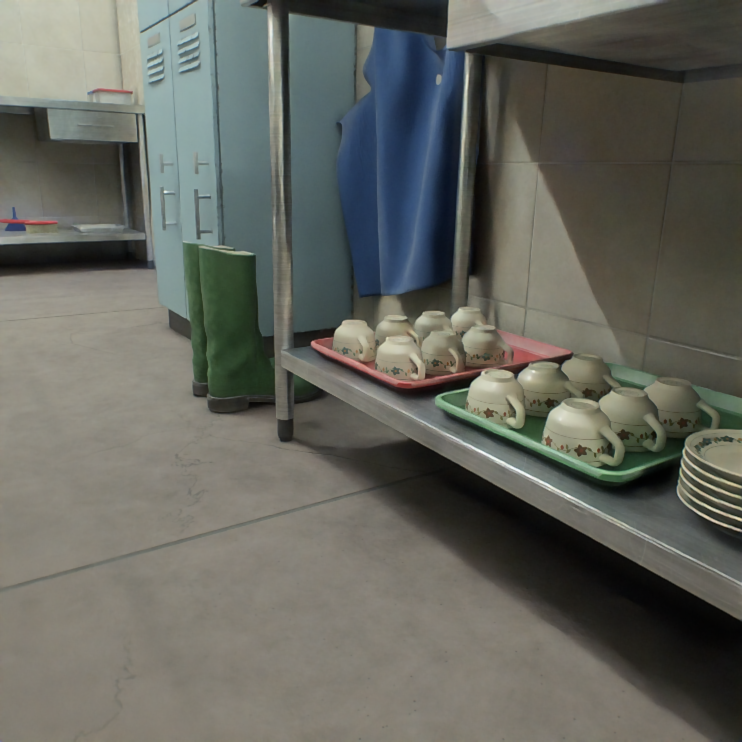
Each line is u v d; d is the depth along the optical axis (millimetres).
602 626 833
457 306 1544
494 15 692
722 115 1048
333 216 1944
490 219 1510
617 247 1241
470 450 863
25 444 1346
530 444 815
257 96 1738
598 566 962
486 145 1488
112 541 1002
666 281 1168
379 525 1062
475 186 1536
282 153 1218
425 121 1631
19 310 2602
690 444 686
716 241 1084
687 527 671
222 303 1468
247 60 1701
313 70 1802
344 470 1256
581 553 994
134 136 3494
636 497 732
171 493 1154
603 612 860
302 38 1764
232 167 1749
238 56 1687
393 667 757
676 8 605
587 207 1285
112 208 4037
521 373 986
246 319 1507
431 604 869
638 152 1178
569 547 1009
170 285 2202
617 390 878
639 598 890
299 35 1758
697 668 765
